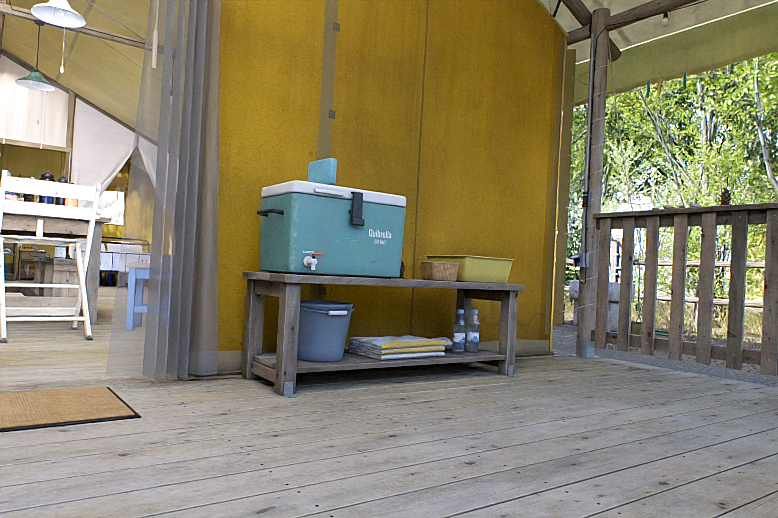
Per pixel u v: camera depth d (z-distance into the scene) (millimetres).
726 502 1291
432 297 3164
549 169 3712
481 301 3380
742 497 1328
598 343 3596
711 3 3407
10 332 3441
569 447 1657
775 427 2039
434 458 1493
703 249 3104
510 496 1259
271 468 1356
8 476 1224
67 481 1213
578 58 4255
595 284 3680
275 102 2603
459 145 3260
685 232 3188
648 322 3336
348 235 2288
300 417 1833
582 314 3683
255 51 2545
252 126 2543
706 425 2009
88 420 1659
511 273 3524
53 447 1424
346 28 2815
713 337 5715
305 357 2327
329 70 2755
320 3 2726
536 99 3622
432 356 2631
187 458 1395
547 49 3680
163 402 1934
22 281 9805
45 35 7168
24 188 3222
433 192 3155
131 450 1432
